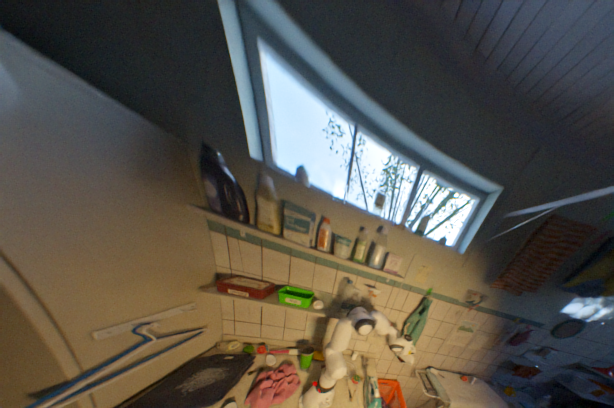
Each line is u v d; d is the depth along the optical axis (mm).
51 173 540
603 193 707
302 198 843
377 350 1431
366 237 924
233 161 768
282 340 1216
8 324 570
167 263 744
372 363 1378
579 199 754
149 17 658
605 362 1913
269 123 804
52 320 593
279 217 866
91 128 578
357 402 1017
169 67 685
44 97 533
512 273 1028
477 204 1074
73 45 675
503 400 1581
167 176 703
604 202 1109
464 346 1576
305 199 846
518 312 1454
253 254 931
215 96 706
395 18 692
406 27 702
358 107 801
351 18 679
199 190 800
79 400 701
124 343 720
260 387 859
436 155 872
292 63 755
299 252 954
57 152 544
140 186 651
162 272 738
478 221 1064
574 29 656
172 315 807
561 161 967
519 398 1791
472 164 893
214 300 983
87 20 662
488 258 1162
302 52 728
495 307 1392
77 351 644
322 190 916
